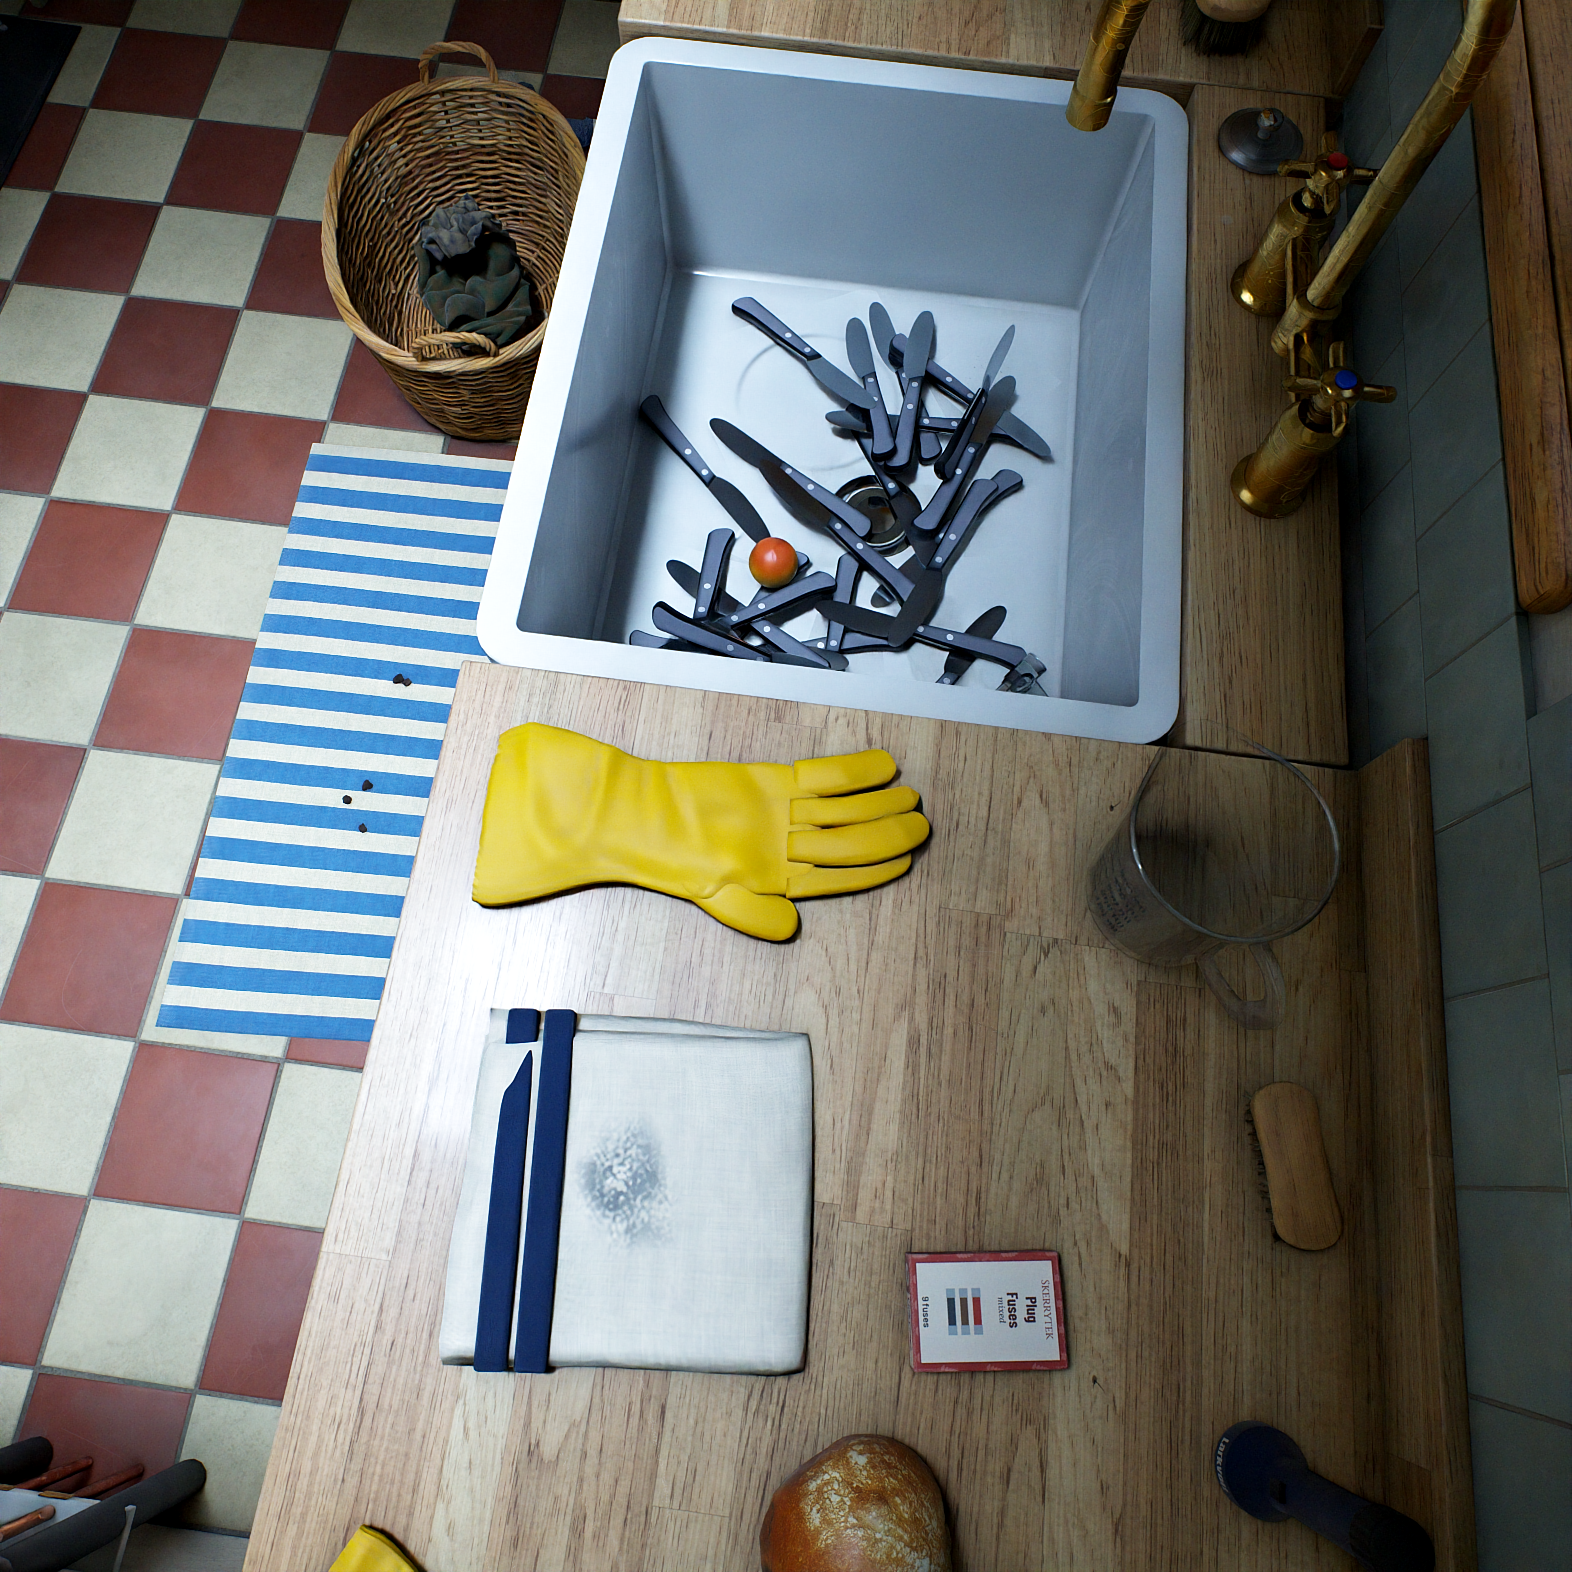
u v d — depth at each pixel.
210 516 1.832
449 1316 0.626
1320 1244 0.628
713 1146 0.658
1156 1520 0.608
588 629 1.010
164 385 1.910
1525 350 0.617
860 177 1.042
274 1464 0.611
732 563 1.060
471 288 1.802
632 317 1.034
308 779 1.681
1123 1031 0.691
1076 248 1.085
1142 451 0.849
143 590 1.788
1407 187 0.664
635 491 1.084
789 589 1.022
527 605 0.810
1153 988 0.700
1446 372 0.722
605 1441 0.617
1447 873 0.650
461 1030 0.687
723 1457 0.615
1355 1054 0.689
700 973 0.700
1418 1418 0.592
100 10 2.187
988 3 0.971
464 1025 0.688
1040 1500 0.610
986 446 1.105
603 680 0.763
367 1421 0.619
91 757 1.694
